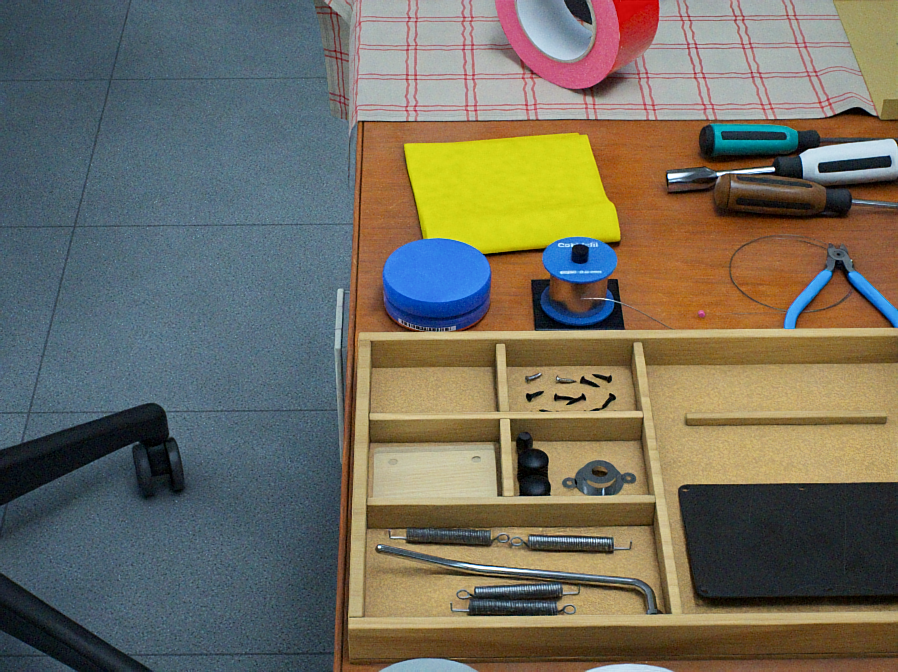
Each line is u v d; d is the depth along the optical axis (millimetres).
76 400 2322
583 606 1026
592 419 1121
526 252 1293
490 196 1335
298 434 2272
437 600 1030
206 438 2266
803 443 1130
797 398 1163
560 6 1481
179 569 2095
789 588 1020
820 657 1003
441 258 1239
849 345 1180
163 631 2022
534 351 1179
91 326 2437
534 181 1349
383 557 1056
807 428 1141
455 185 1345
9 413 2303
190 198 2666
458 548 1061
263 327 2435
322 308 2467
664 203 1339
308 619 2036
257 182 2698
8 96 2884
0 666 1983
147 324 2440
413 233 1311
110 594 2065
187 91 2894
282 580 2081
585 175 1350
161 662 1988
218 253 2563
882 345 1180
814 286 1249
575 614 1022
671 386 1172
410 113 1432
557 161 1365
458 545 1063
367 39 1519
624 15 1387
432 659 917
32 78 2926
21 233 2600
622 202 1340
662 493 1068
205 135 2796
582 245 1216
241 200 2662
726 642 994
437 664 914
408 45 1513
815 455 1122
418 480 1103
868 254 1291
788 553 1045
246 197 2668
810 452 1124
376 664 1002
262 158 2747
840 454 1122
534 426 1124
